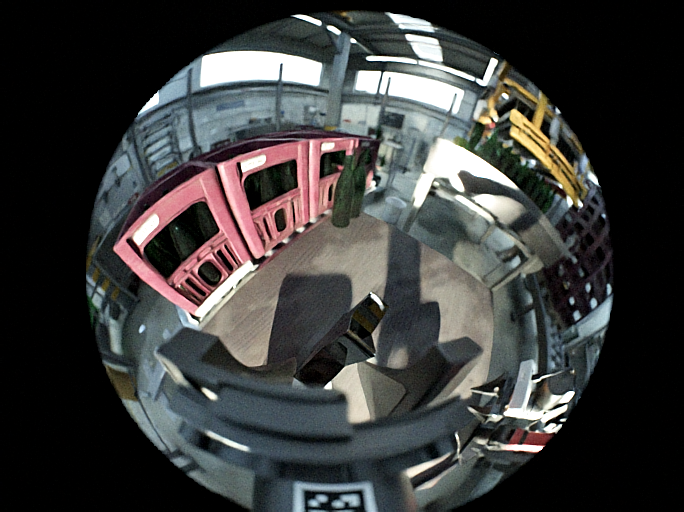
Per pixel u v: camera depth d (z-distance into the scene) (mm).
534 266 704
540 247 523
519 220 576
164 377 315
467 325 444
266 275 458
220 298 379
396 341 393
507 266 1897
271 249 524
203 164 220
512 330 1114
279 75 721
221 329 324
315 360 108
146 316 562
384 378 70
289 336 362
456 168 679
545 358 424
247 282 430
